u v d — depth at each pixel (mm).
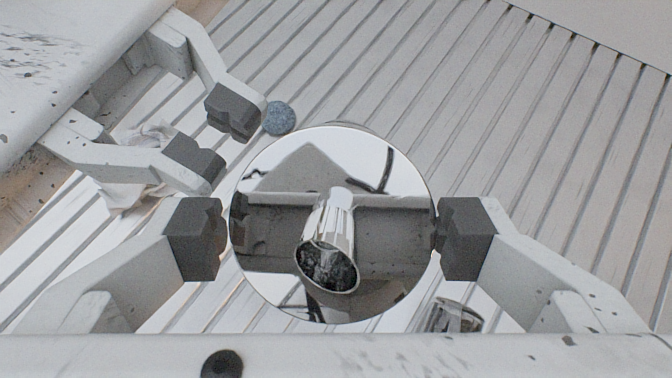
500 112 636
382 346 52
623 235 535
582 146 596
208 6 154
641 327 62
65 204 539
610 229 544
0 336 54
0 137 94
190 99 621
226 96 122
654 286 506
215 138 590
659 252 526
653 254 524
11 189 113
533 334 54
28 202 117
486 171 574
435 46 680
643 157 590
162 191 547
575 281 70
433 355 50
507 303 86
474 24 705
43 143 103
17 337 54
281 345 52
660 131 611
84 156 104
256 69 651
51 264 503
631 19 631
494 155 587
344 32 691
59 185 122
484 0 733
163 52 128
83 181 555
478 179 568
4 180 109
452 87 648
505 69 661
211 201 94
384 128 604
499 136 602
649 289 504
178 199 95
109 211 515
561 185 568
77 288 69
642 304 495
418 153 586
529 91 641
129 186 511
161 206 92
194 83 635
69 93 104
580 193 562
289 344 52
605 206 553
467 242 85
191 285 495
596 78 655
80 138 105
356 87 638
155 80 141
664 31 617
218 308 483
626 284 512
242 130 124
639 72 678
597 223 542
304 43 678
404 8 737
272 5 717
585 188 565
